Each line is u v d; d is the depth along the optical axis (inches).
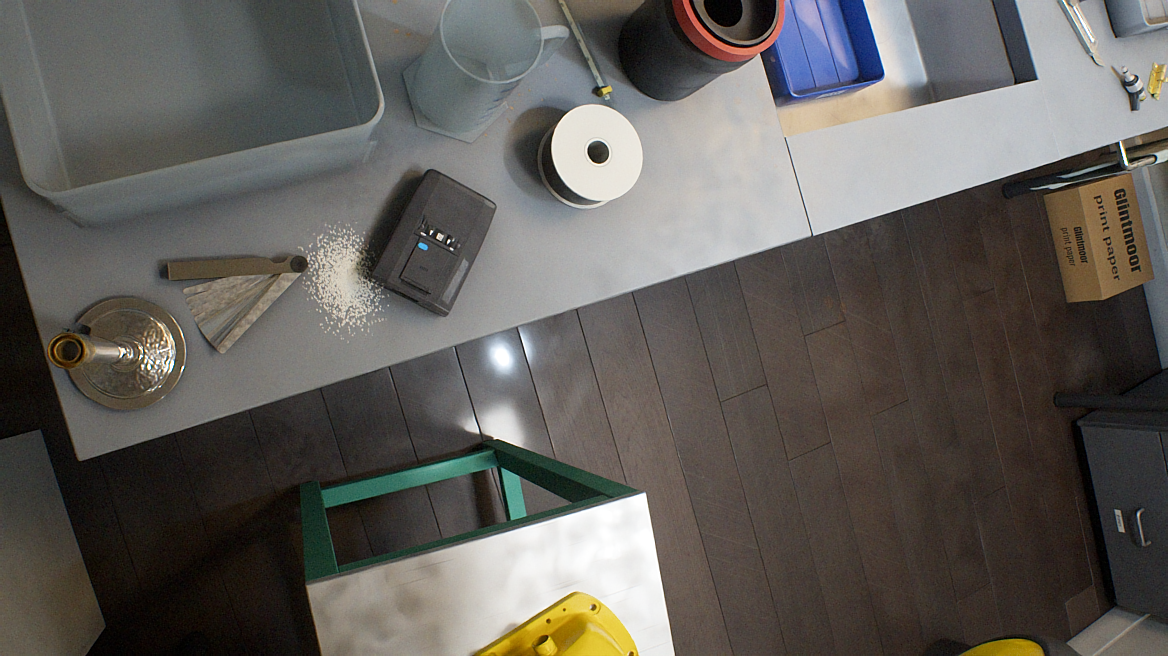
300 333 24.64
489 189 27.18
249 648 55.14
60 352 16.60
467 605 33.03
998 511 82.29
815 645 72.65
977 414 81.92
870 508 75.87
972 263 82.93
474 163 27.04
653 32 26.51
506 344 63.65
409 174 26.21
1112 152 90.84
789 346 73.47
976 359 82.35
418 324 26.01
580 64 28.71
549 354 64.90
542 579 34.29
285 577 56.41
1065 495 86.43
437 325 26.24
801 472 73.12
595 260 28.43
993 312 83.67
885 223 78.71
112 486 52.64
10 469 43.99
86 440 22.20
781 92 38.89
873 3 43.25
